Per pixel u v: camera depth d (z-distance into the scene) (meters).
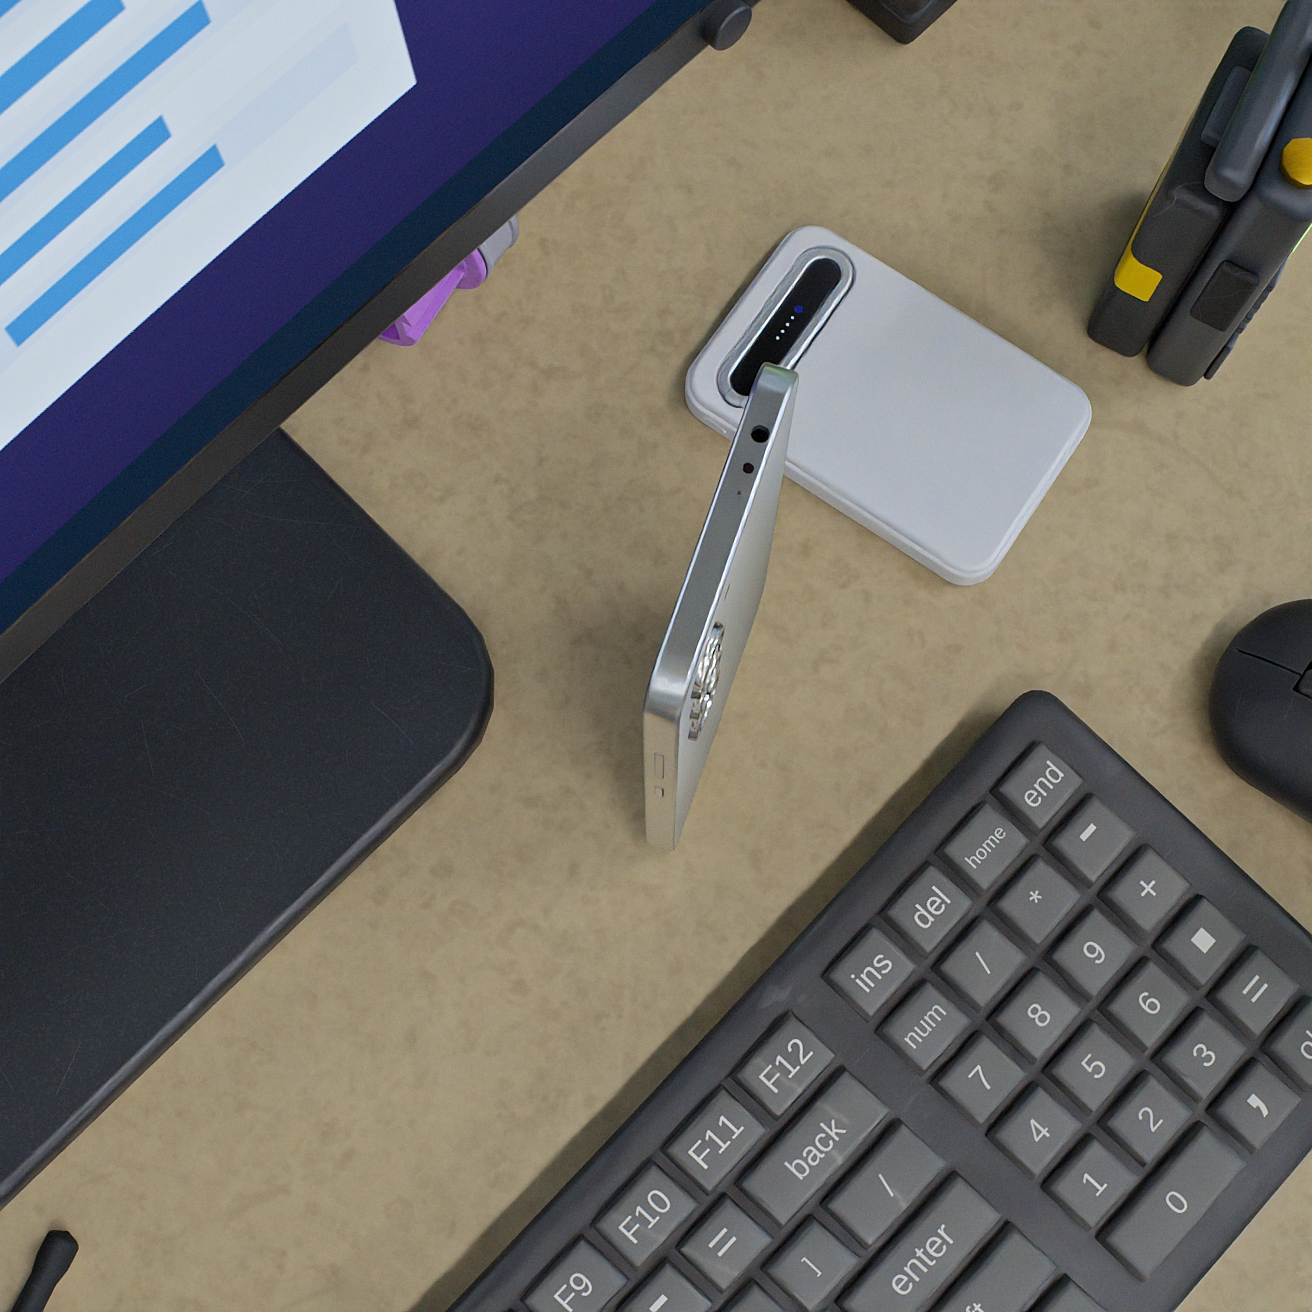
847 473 0.584
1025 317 0.608
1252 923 0.552
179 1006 0.550
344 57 0.393
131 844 0.561
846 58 0.628
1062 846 0.548
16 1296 0.544
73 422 0.413
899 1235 0.530
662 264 0.612
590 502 0.595
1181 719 0.581
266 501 0.583
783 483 0.596
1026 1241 0.527
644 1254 0.524
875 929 0.542
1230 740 0.561
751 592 0.525
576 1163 0.553
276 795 0.564
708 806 0.575
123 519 0.456
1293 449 0.599
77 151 0.353
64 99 0.340
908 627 0.587
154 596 0.577
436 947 0.566
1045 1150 0.532
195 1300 0.544
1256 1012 0.541
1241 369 0.605
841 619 0.587
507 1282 0.527
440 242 0.476
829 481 0.583
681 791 0.507
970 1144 0.538
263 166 0.399
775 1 0.633
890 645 0.585
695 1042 0.560
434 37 0.411
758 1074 0.533
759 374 0.428
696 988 0.564
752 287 0.597
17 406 0.394
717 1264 0.524
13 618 0.450
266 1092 0.557
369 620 0.575
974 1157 0.537
